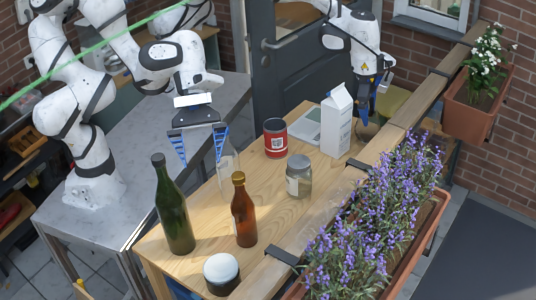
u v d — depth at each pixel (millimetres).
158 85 1122
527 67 1884
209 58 2981
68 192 1325
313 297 933
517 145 2194
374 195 924
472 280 2202
